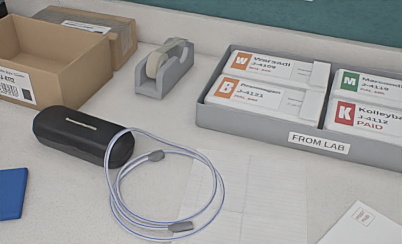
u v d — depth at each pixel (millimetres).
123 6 908
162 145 683
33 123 655
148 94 781
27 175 620
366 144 632
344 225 563
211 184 619
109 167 630
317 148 666
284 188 616
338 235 550
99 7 930
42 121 651
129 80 827
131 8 905
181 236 541
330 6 784
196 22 872
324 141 653
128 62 879
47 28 822
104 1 919
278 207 589
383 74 783
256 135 689
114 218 568
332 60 822
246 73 765
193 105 769
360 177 637
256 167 648
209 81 745
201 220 568
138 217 564
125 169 640
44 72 680
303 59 816
